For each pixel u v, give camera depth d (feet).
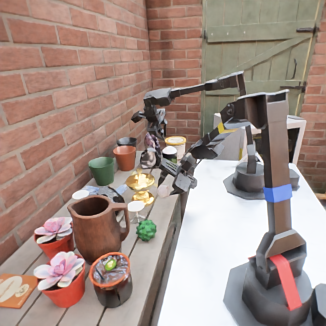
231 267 1.883
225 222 2.390
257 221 2.388
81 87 3.304
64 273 1.642
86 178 3.553
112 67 4.222
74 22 3.070
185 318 1.528
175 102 6.848
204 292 1.692
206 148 2.084
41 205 2.664
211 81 2.500
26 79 2.361
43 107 2.612
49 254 2.079
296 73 5.930
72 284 1.624
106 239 1.957
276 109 1.241
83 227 1.856
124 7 4.587
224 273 1.833
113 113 4.340
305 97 6.145
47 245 1.984
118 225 2.121
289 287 1.330
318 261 1.908
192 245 2.115
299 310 1.347
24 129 2.371
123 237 2.109
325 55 5.637
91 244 1.911
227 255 1.997
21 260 2.167
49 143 2.730
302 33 5.470
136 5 5.204
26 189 2.427
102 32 3.816
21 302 1.774
